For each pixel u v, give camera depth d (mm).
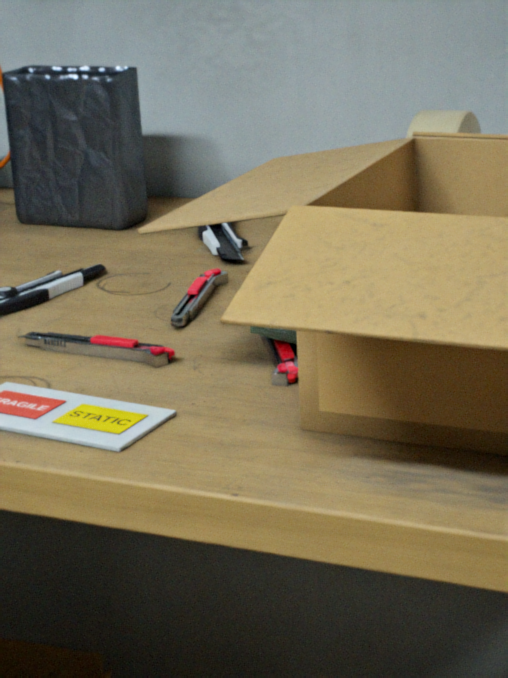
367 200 1051
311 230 905
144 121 1636
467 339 792
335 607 1737
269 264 884
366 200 1049
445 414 934
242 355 1130
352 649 1747
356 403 958
